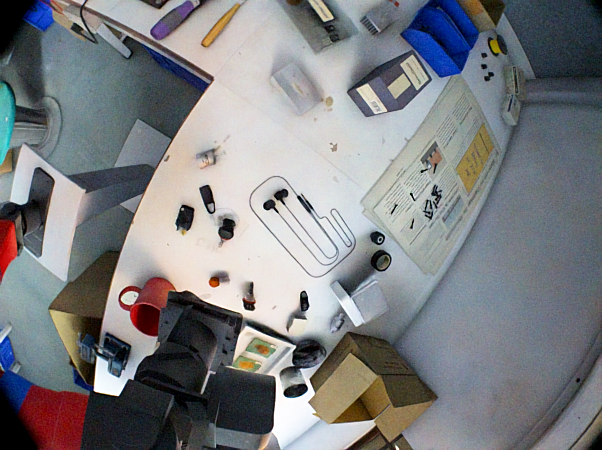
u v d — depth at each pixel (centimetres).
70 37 54.7
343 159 47.7
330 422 47.2
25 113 43.9
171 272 41.7
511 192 60.7
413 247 60.2
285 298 52.0
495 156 65.0
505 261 53.8
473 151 60.0
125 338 40.8
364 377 47.2
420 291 67.8
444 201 60.1
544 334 34.5
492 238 60.8
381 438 55.0
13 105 30.1
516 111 59.2
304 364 57.9
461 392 44.1
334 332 57.9
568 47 32.2
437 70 47.8
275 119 41.0
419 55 46.5
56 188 27.0
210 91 35.6
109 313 38.1
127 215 102.2
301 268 51.3
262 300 50.2
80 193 29.8
